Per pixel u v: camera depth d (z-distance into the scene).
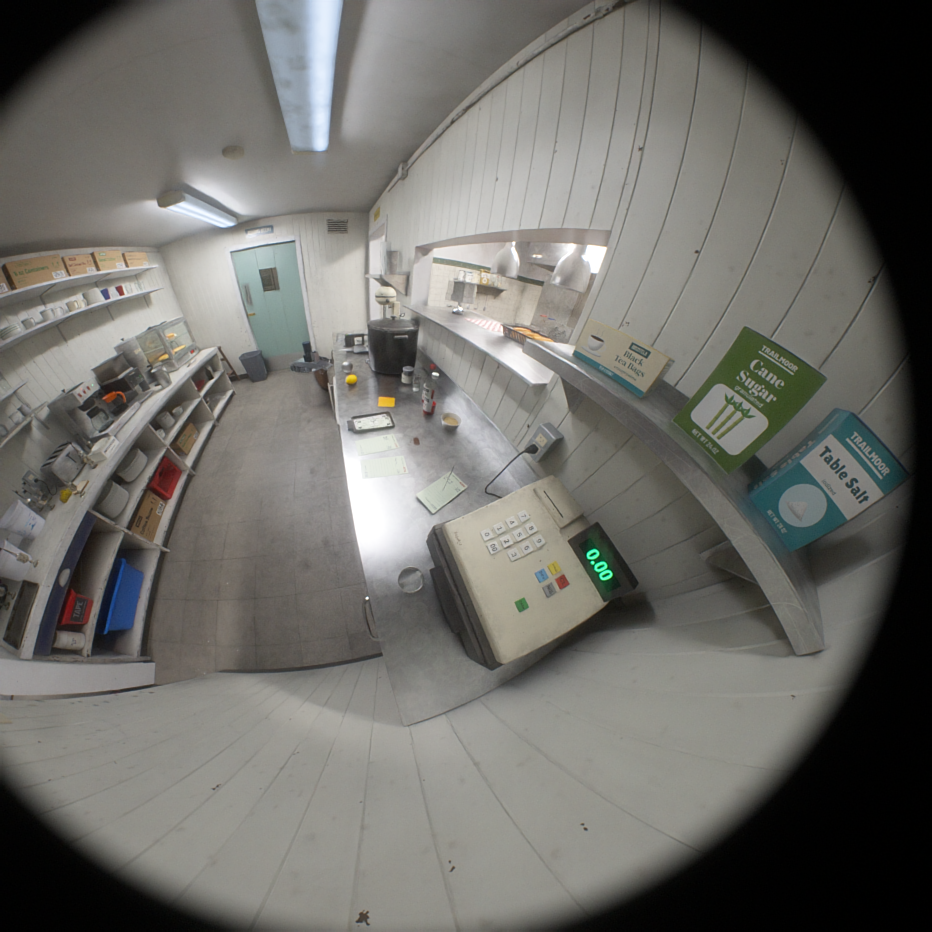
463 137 0.365
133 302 1.129
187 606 0.824
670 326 0.181
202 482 1.563
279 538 1.302
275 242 1.846
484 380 0.807
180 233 1.170
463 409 0.988
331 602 1.034
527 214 0.362
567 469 0.489
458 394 1.007
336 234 2.008
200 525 1.266
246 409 2.422
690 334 0.152
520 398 0.635
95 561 0.517
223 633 0.776
